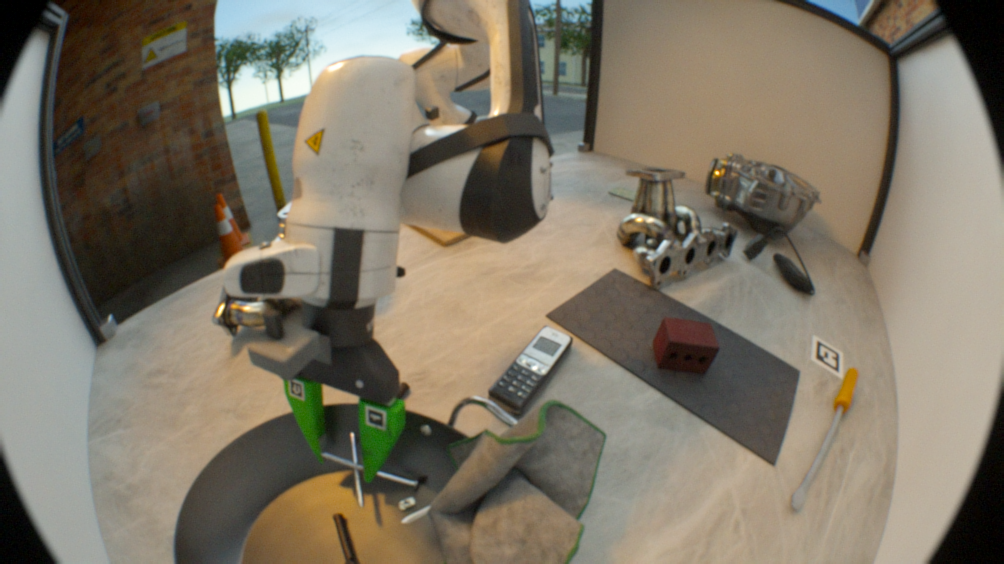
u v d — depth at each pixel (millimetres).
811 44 560
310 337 192
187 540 149
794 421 311
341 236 197
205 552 157
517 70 238
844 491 192
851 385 295
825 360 386
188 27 1363
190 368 386
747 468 276
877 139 502
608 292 554
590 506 273
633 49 1085
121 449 225
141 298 1684
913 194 324
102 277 1532
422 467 299
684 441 322
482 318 509
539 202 254
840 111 594
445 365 431
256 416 340
